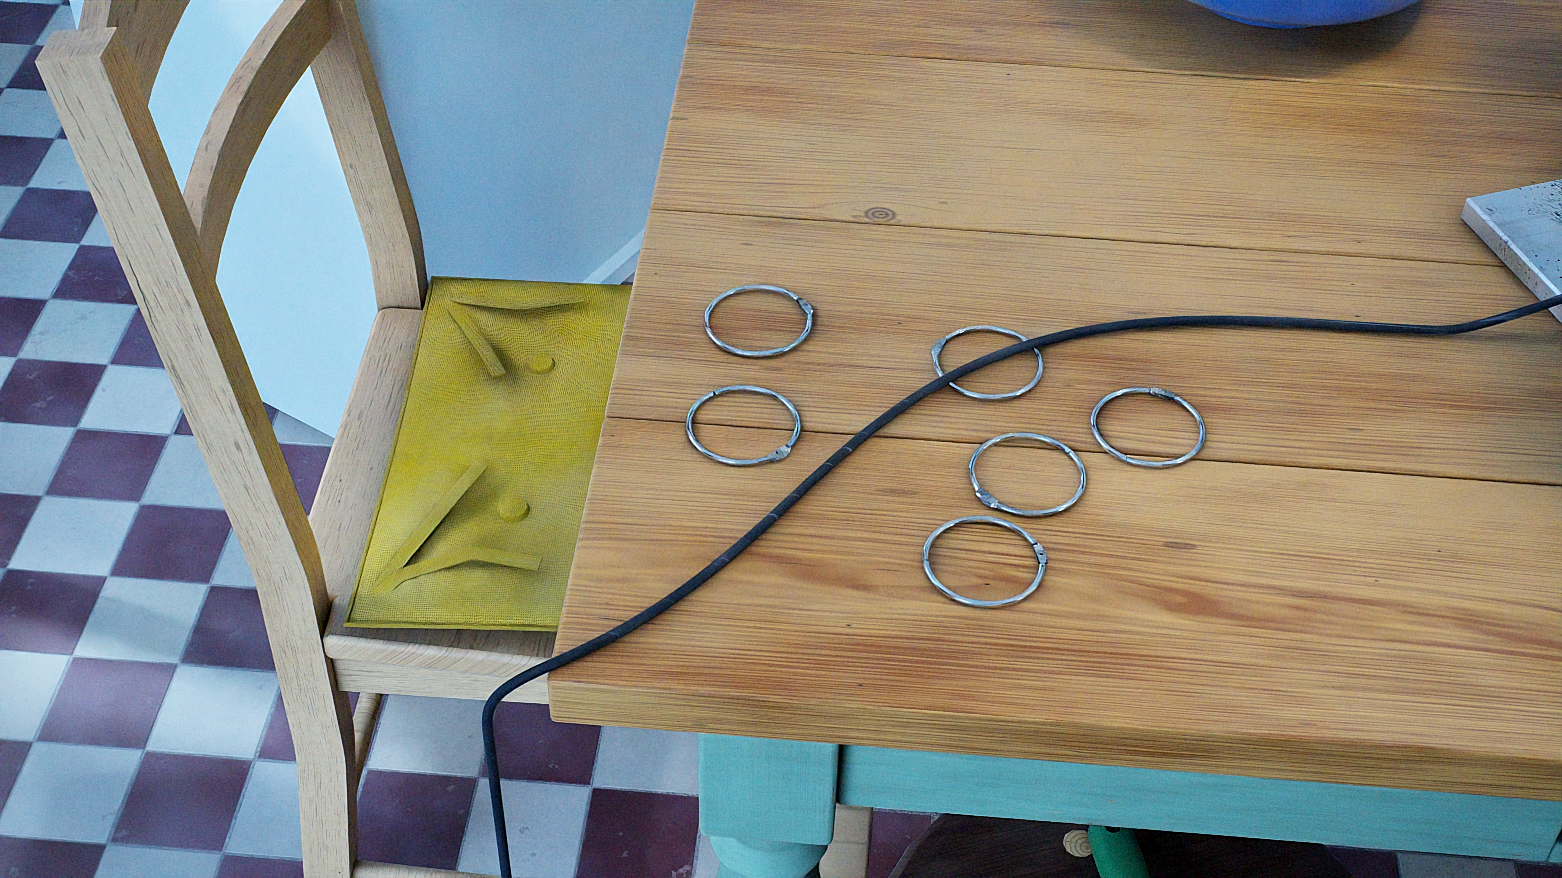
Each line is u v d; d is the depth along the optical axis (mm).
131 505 1990
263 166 1848
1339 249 1101
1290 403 1008
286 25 1287
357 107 1396
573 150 2095
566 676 869
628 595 904
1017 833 1181
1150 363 1028
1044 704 863
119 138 1019
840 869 1374
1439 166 1160
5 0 2670
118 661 1844
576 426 1384
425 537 1306
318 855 1448
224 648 1858
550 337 1461
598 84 2086
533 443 1373
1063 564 923
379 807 1731
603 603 900
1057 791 975
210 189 1163
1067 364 1026
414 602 1271
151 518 1977
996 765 965
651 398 1001
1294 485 965
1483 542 939
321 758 1368
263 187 1868
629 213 2248
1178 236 1107
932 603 904
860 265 1082
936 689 868
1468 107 1206
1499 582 921
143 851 1693
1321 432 992
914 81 1214
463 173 1941
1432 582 920
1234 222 1117
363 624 1265
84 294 2227
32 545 1948
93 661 1843
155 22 1118
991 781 974
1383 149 1172
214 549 1949
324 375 2003
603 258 2238
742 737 948
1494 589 918
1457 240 1109
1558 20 1280
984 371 1021
